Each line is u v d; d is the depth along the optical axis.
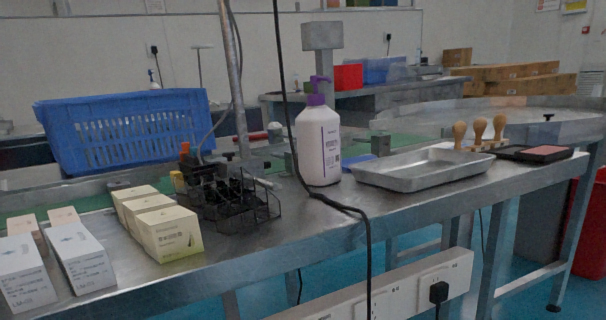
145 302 0.511
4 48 2.375
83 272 0.479
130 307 0.503
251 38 3.051
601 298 1.878
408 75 3.561
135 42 2.689
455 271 0.926
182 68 2.889
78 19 2.496
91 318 0.484
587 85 7.057
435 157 0.944
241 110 0.755
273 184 0.671
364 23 3.472
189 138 1.206
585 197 1.557
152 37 2.728
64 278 0.533
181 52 2.849
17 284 0.448
